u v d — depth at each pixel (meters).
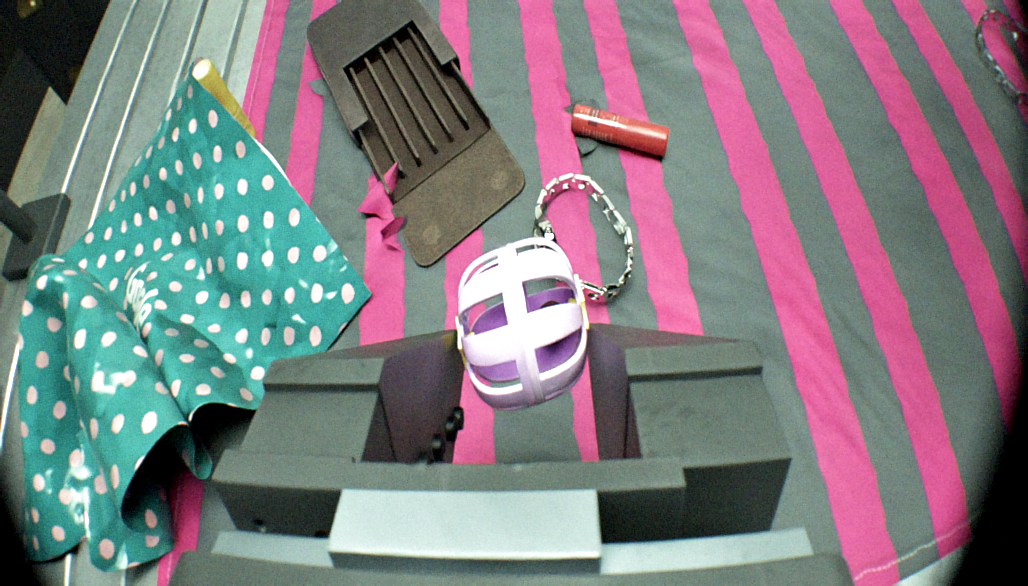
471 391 0.282
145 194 0.361
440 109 0.375
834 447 0.238
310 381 0.093
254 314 0.320
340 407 0.090
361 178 0.362
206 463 0.263
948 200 0.285
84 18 1.332
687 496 0.077
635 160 0.334
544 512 0.068
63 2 1.279
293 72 0.425
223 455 0.080
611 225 0.315
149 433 0.226
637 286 0.295
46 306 0.273
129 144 0.422
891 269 0.273
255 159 0.334
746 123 0.334
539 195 0.333
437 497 0.071
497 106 0.373
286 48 0.441
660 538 0.074
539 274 0.153
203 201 0.341
